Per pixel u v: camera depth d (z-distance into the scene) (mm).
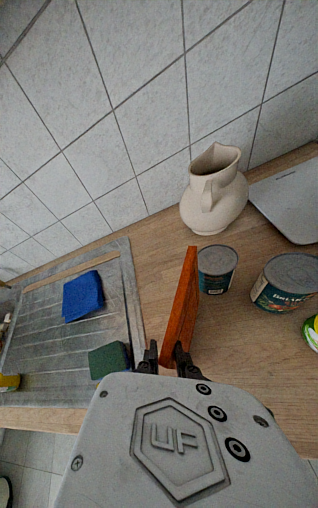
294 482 54
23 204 502
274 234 341
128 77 300
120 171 436
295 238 305
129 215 556
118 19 251
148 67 292
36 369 485
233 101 334
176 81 307
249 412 78
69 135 367
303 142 402
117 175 444
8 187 456
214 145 328
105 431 77
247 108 344
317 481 640
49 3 238
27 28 253
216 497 52
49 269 709
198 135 379
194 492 53
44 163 411
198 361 301
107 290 498
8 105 322
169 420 79
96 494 56
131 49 275
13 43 264
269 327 276
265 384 247
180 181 467
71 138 371
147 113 343
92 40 265
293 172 367
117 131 365
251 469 58
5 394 490
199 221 359
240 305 311
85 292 511
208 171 360
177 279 399
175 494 53
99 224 582
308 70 304
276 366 251
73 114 338
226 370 276
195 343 317
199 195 333
